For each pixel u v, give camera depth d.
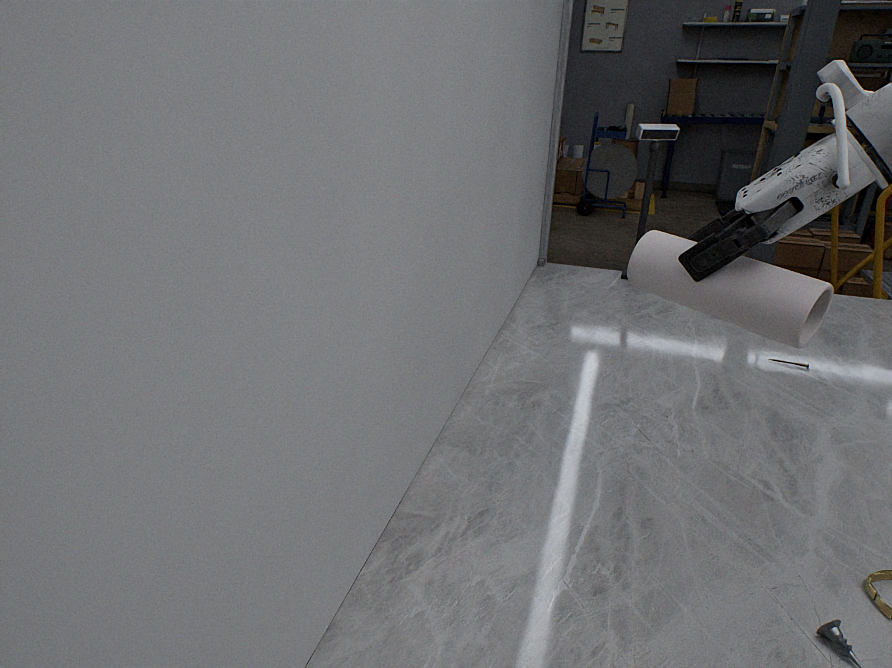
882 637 0.569
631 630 0.565
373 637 0.549
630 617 0.578
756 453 0.836
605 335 1.195
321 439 0.485
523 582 0.612
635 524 0.696
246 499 0.391
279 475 0.428
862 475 0.798
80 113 0.236
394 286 0.595
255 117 0.342
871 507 0.739
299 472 0.457
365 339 0.543
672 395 0.979
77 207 0.241
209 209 0.316
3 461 0.227
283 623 0.468
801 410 0.948
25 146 0.217
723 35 6.421
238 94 0.325
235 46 0.318
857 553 0.667
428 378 0.759
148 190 0.274
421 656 0.533
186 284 0.307
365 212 0.504
